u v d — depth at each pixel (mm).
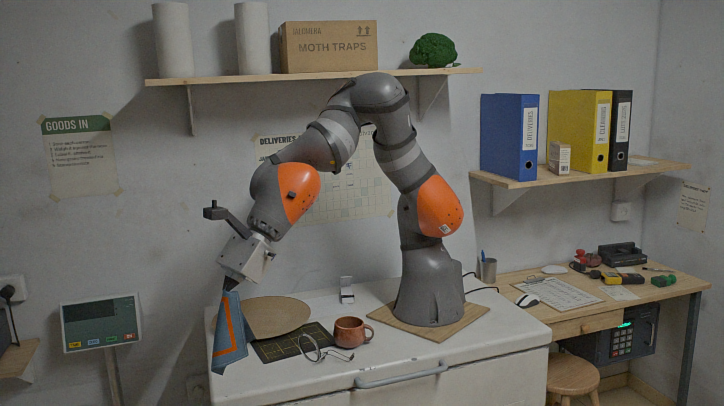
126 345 1939
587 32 2260
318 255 2098
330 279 2136
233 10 1808
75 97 1715
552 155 2122
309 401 1453
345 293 1942
